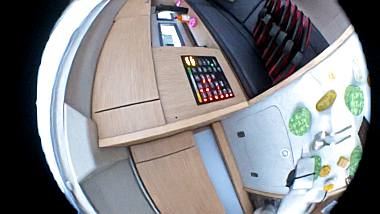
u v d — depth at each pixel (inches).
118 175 9.64
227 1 33.32
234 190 25.57
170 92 14.73
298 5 17.69
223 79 20.03
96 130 7.65
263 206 16.14
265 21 9.99
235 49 22.58
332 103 5.70
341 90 4.46
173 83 15.48
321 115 7.85
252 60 23.41
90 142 5.63
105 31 12.30
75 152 3.29
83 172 3.08
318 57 6.61
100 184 5.13
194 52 20.09
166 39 53.67
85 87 7.98
